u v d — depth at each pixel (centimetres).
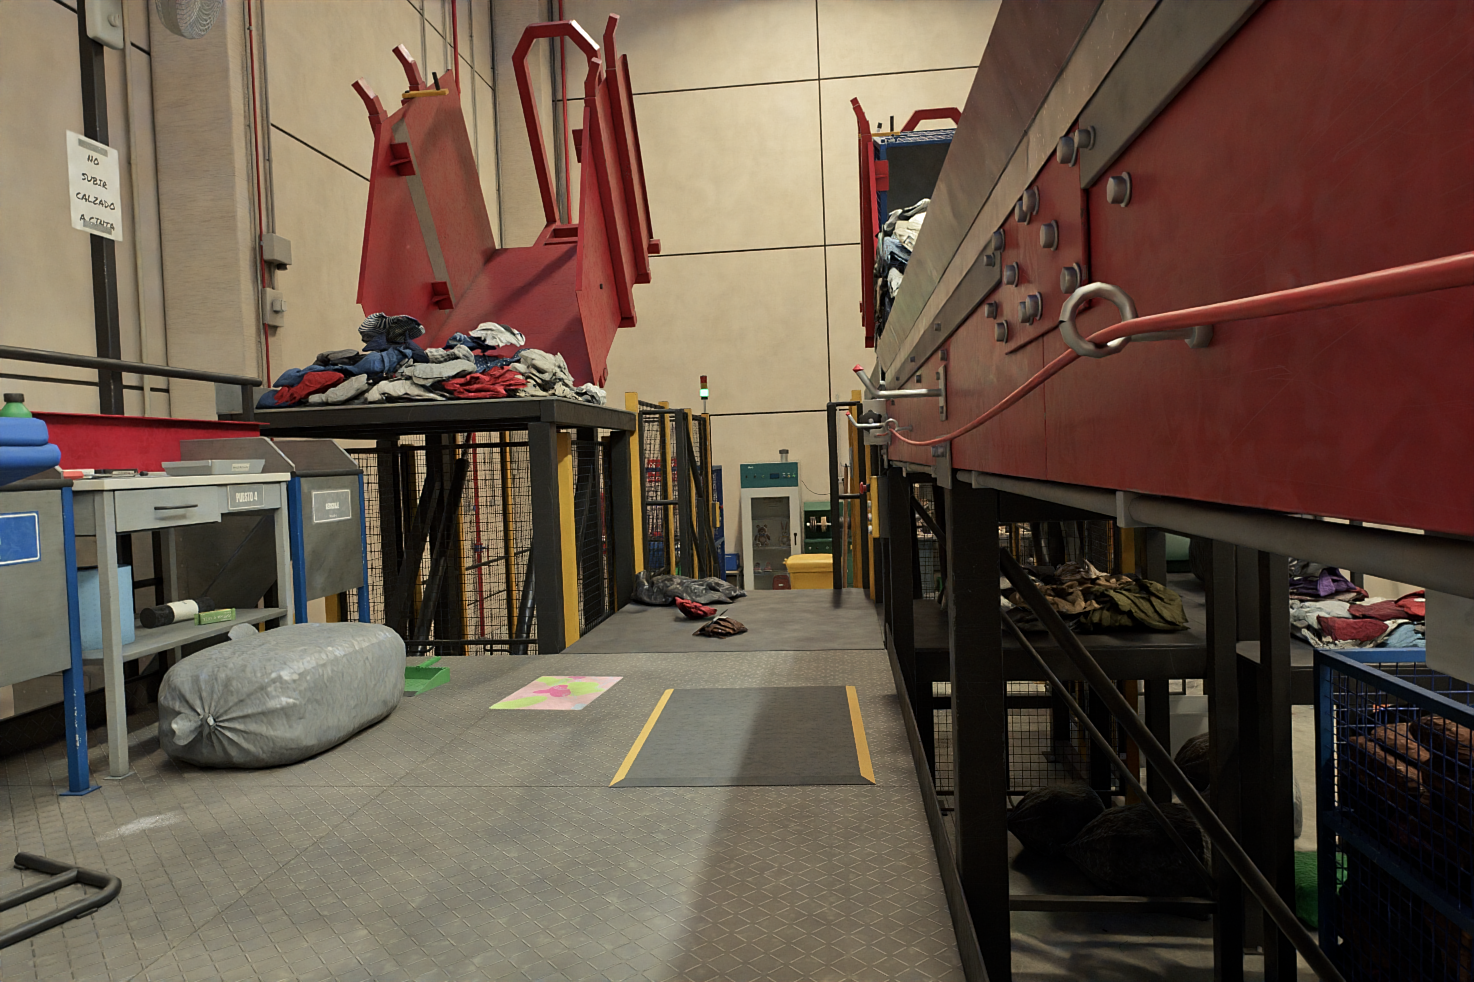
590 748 248.1
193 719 229.8
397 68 901.2
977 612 142.0
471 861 179.9
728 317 1186.2
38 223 487.3
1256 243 36.3
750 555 1134.9
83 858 188.3
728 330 1186.7
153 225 569.9
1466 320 24.4
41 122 491.3
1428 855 251.9
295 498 322.0
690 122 1183.0
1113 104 51.8
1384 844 270.3
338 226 783.6
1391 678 257.4
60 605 223.9
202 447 326.2
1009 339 85.8
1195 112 41.9
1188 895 374.1
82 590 247.8
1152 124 47.5
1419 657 289.8
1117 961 350.1
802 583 887.9
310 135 745.9
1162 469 47.8
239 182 572.3
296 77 729.0
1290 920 140.8
